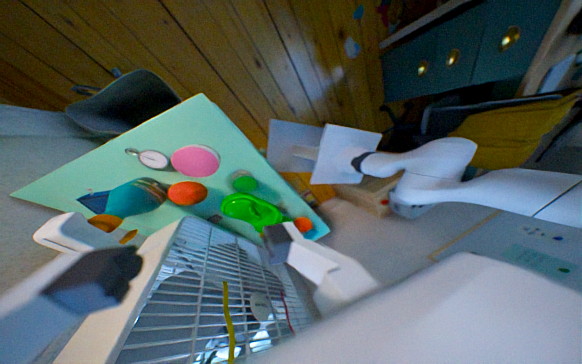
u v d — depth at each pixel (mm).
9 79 549
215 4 632
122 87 501
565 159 975
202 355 252
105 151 276
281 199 509
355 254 1088
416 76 920
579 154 962
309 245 55
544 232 750
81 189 293
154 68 667
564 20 507
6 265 219
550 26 526
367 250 1073
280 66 834
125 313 166
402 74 965
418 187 388
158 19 600
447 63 767
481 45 665
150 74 516
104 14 550
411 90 996
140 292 186
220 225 473
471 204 1010
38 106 606
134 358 164
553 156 1022
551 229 748
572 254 660
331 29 827
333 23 816
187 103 281
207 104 293
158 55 651
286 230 64
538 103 532
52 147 418
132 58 629
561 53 609
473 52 696
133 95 574
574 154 975
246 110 891
